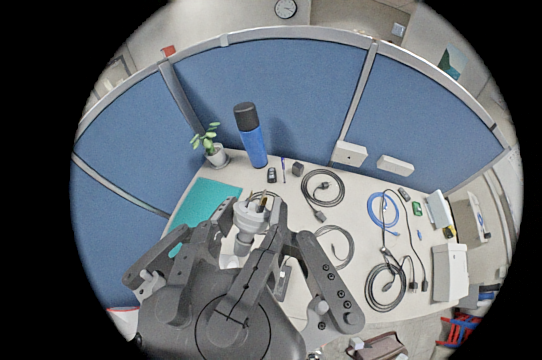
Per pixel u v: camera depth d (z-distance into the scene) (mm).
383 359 362
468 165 282
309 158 559
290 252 76
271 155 601
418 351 398
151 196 333
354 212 434
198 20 656
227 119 451
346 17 1448
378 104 282
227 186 462
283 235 73
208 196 437
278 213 94
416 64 154
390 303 269
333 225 406
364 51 182
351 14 1345
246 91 336
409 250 358
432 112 228
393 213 434
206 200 428
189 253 50
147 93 209
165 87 262
